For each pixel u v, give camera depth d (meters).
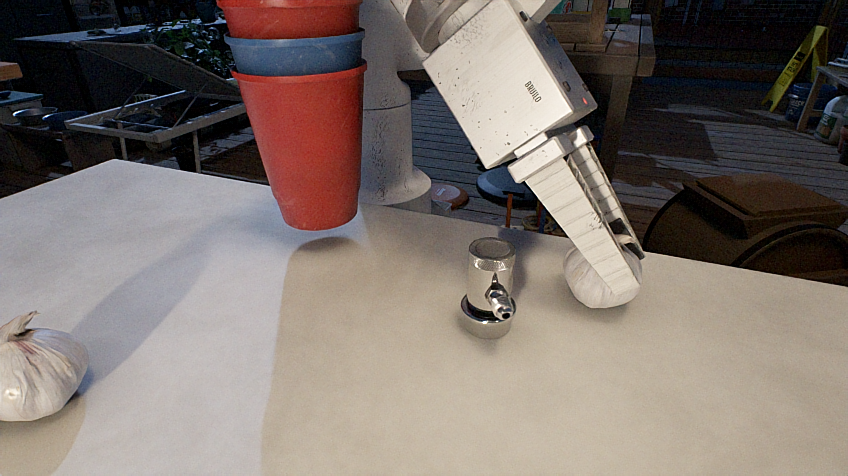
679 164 2.571
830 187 2.275
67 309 0.311
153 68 2.372
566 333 0.284
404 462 0.210
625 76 1.284
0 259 0.368
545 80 0.249
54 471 0.209
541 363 0.263
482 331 0.278
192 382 0.254
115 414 0.236
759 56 6.368
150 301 0.318
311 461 0.211
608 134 1.370
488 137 0.271
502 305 0.250
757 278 0.333
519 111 0.259
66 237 0.398
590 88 1.344
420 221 0.416
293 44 0.276
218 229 0.408
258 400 0.242
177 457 0.214
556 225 1.869
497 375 0.255
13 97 2.601
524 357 0.267
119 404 0.241
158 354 0.273
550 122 0.253
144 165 0.550
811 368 0.257
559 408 0.235
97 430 0.227
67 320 0.301
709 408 0.234
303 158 0.319
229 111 2.383
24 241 0.393
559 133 0.283
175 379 0.256
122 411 0.237
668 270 0.343
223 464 0.211
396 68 0.477
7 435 0.226
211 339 0.284
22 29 4.170
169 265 0.357
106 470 0.209
